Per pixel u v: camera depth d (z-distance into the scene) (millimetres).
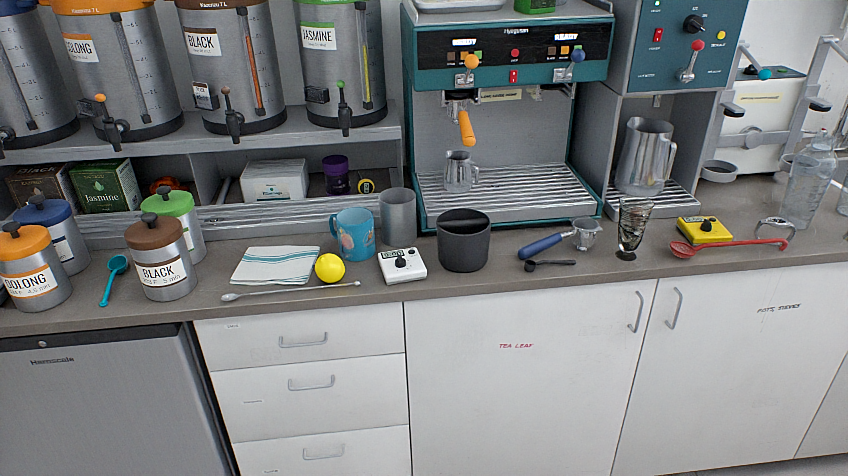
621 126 1559
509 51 1246
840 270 1350
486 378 1407
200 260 1325
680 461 1688
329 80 1379
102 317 1158
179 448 1397
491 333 1329
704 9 1211
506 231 1410
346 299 1203
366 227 1273
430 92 1460
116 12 1247
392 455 1522
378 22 1376
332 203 1492
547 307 1306
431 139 1529
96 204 1518
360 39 1329
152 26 1340
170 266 1160
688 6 1204
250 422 1394
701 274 1280
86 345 1199
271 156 1695
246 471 1489
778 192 1552
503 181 1578
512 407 1475
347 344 1296
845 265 1343
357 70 1375
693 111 1444
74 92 1549
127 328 1187
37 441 1330
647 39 1232
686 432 1616
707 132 1397
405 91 1529
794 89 1490
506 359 1380
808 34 1700
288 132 1431
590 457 1627
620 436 1593
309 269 1269
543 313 1314
